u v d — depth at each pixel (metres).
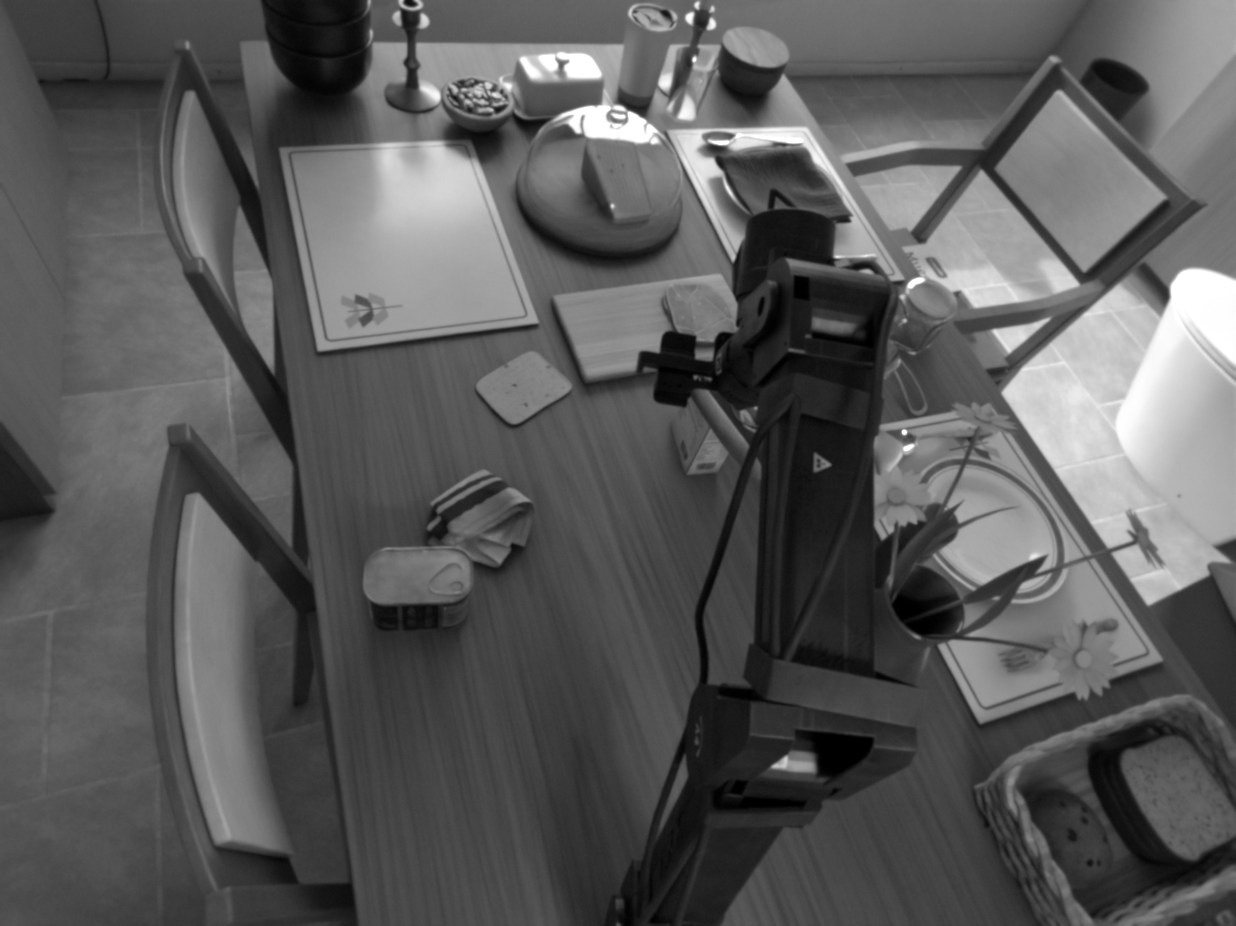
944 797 0.824
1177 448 2.095
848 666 0.392
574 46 1.465
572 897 0.708
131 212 2.024
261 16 2.267
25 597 1.471
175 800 0.603
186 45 1.065
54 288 1.713
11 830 1.276
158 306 1.882
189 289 1.927
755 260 0.533
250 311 1.926
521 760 0.763
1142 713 0.840
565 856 0.725
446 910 0.685
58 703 1.387
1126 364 2.460
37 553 1.518
